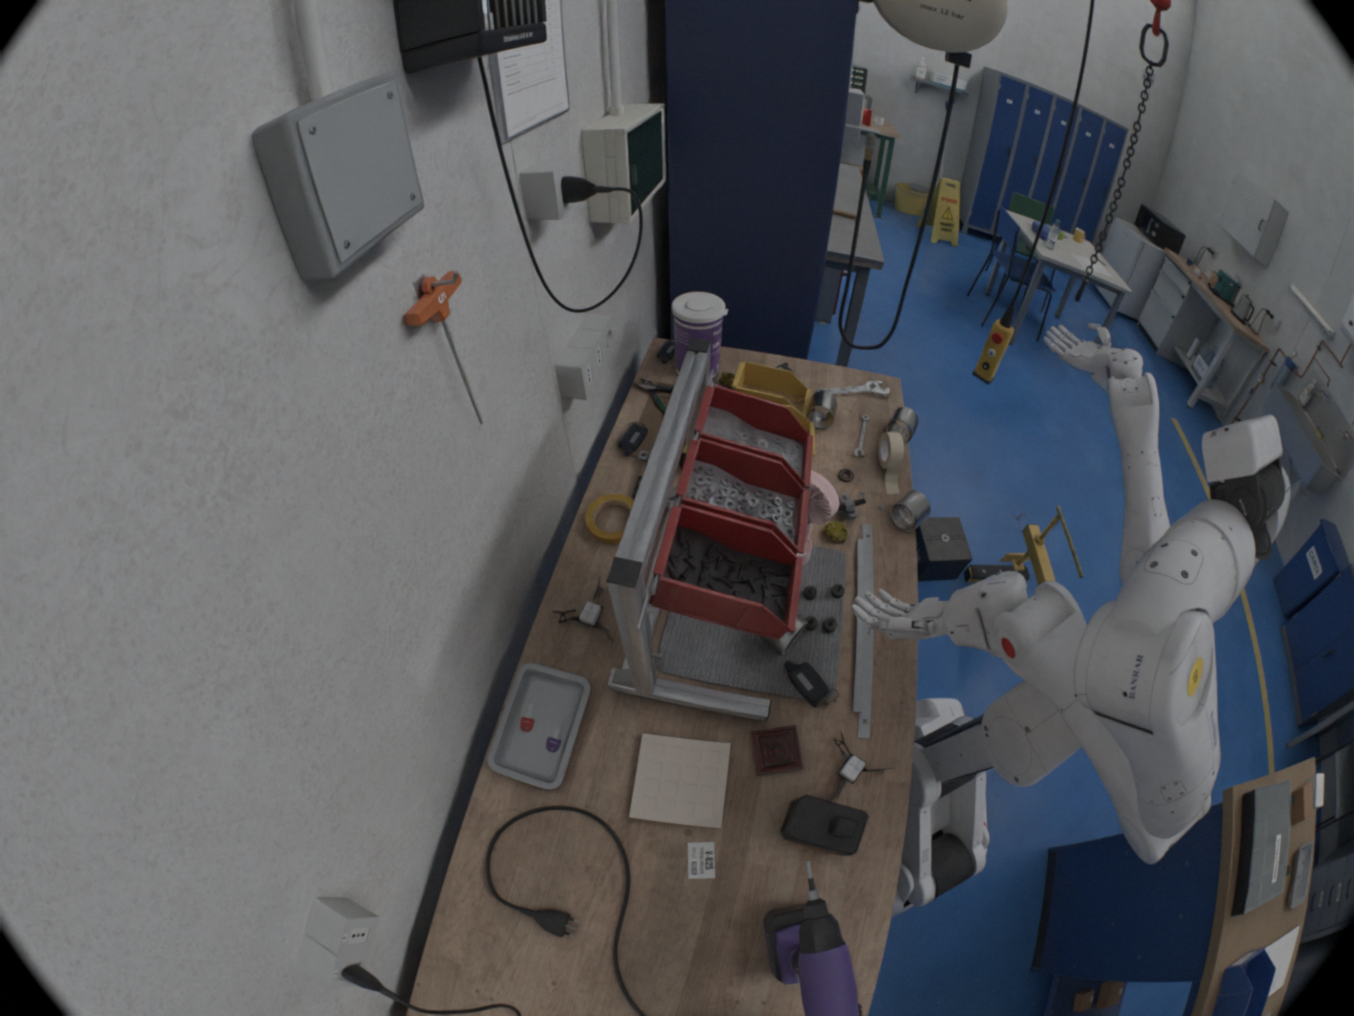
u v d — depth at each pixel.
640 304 1.422
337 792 0.449
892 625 0.667
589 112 0.793
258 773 0.330
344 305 0.403
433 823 0.671
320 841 0.405
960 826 0.983
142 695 0.212
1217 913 0.340
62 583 0.148
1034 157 3.327
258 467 0.338
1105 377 0.734
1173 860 0.609
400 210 0.379
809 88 0.954
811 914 0.437
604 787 0.726
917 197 4.258
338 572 0.460
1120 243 3.235
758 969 0.530
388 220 0.368
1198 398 2.826
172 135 0.160
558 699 0.815
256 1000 0.211
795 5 0.789
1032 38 2.663
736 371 1.333
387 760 0.555
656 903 0.607
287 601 0.386
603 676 0.845
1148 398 0.615
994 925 1.062
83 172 0.101
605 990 0.509
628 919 0.589
